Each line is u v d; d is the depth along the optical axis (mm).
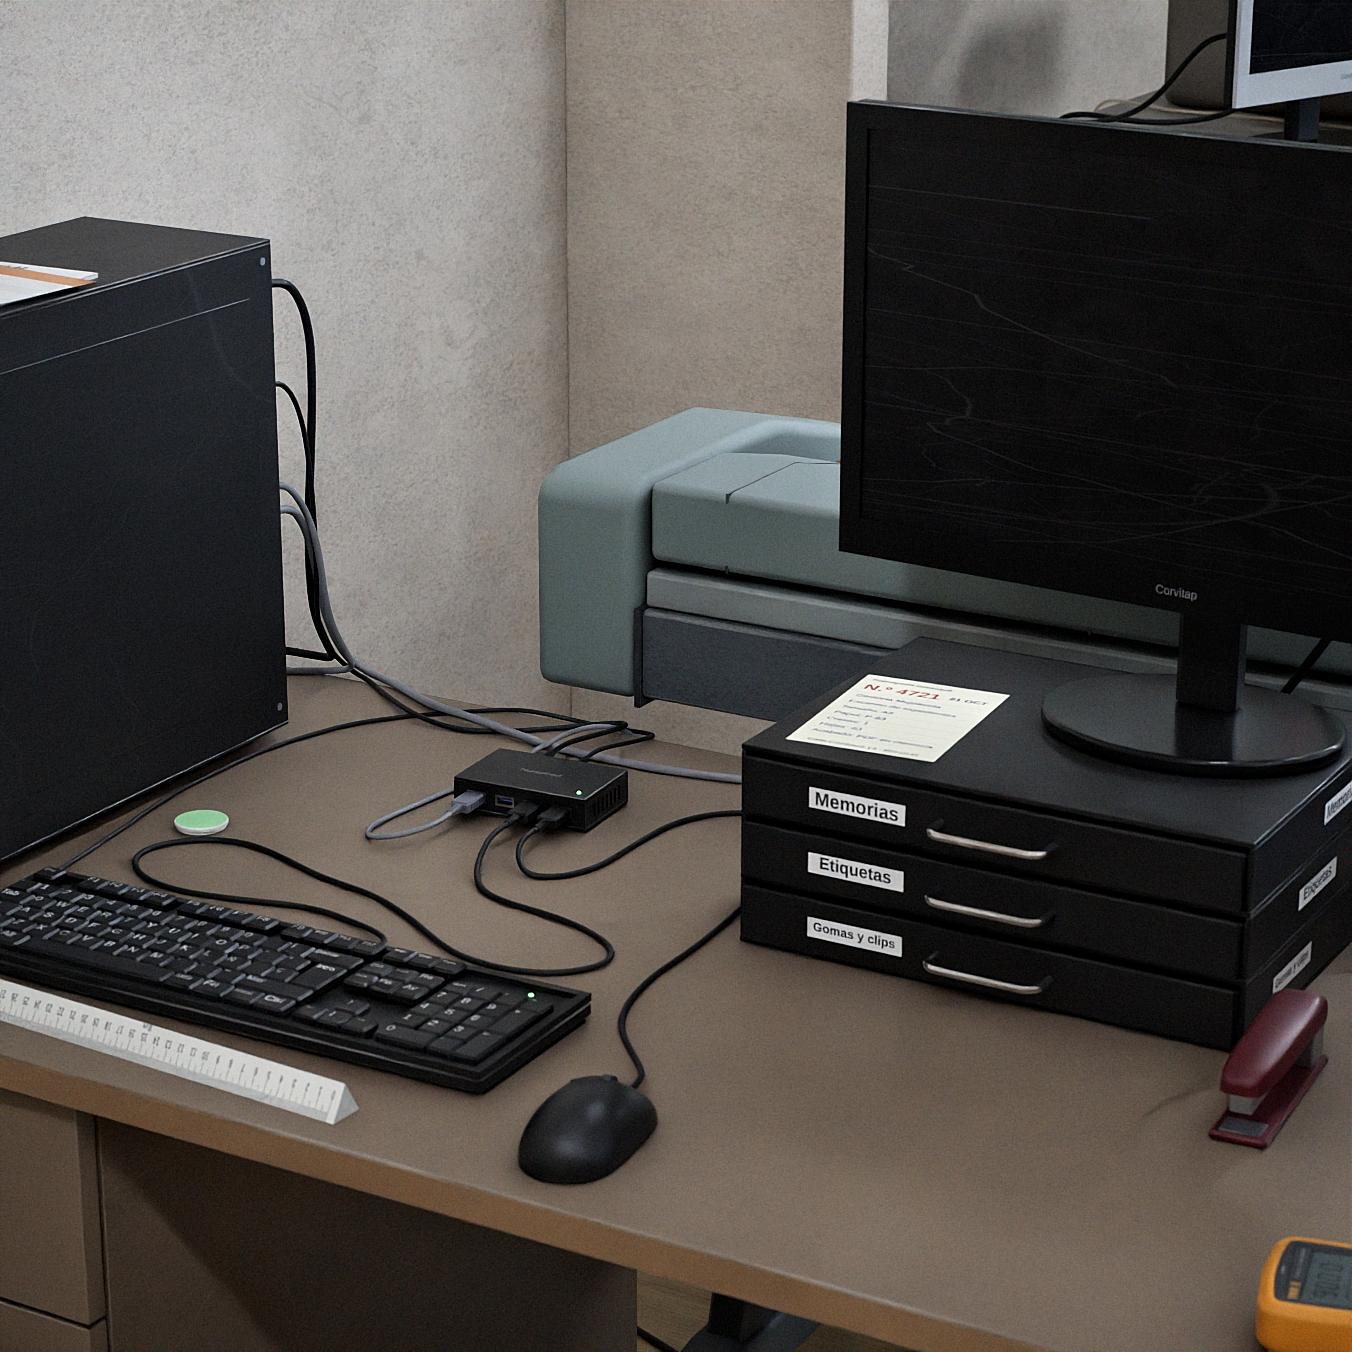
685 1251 1846
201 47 3137
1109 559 2186
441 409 3596
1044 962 2128
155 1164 2162
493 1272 2571
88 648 2394
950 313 2202
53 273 2369
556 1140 1914
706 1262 1840
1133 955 2094
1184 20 4026
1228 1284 1805
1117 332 2138
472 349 3630
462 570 3685
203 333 2452
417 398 3552
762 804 2204
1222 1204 1893
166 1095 2023
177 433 2444
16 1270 2149
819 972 2201
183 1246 2204
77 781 2410
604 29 3660
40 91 2950
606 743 2624
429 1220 2475
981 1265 1825
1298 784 2135
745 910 2235
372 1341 2432
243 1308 2278
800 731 2227
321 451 3414
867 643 2585
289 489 2651
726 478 2656
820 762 2179
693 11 3598
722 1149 1956
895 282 2219
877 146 2198
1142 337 2130
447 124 3517
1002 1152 1954
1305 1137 1973
